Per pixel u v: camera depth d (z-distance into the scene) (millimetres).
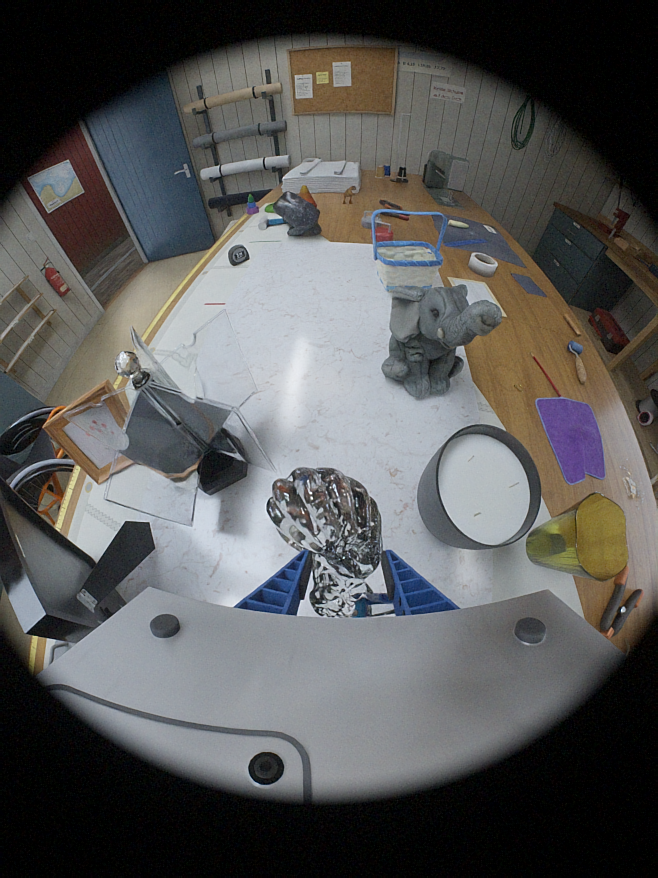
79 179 2123
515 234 2028
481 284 733
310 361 571
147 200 1941
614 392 508
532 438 459
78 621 142
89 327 2028
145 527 389
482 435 333
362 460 457
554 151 1131
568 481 402
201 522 409
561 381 530
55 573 190
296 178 1236
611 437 442
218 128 1477
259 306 681
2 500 157
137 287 2362
